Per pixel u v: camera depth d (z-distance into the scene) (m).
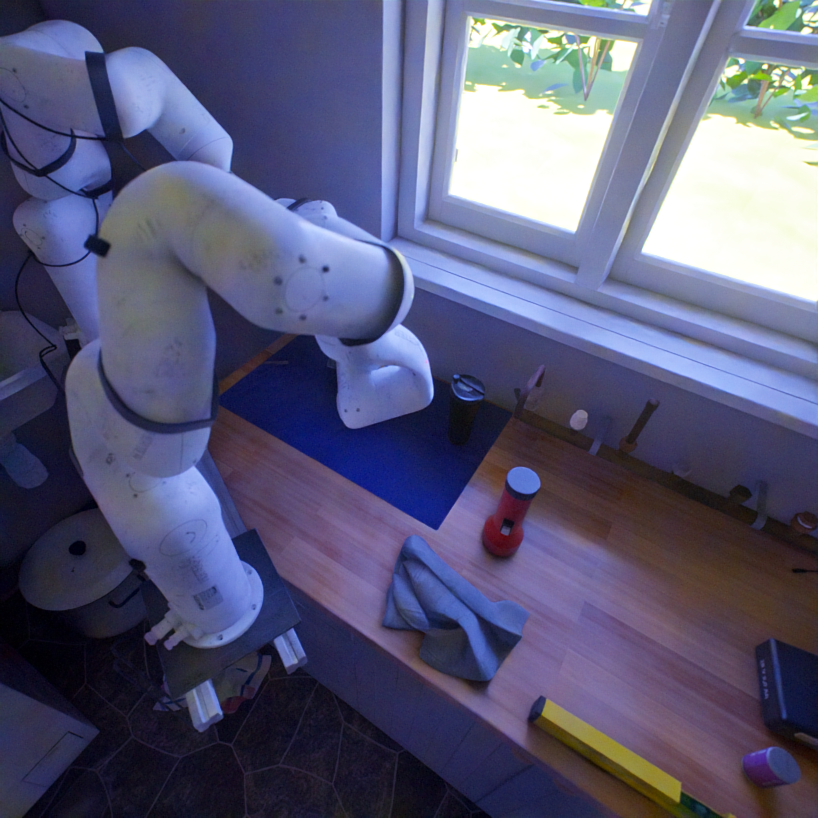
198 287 0.406
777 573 0.835
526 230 0.918
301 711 1.414
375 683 1.018
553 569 0.815
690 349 0.802
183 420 0.422
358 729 1.392
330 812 1.269
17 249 1.228
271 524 0.845
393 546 0.828
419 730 1.054
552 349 0.913
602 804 0.611
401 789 1.307
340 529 0.845
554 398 0.982
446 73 0.827
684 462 0.819
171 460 0.440
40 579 1.361
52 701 1.207
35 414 1.224
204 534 0.516
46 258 0.907
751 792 0.629
